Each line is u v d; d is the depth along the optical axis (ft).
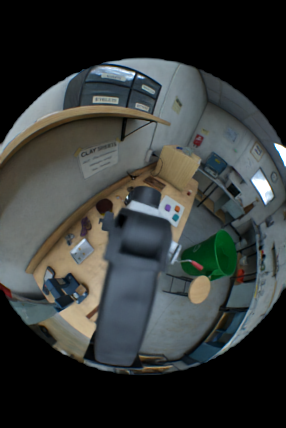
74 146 0.713
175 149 2.079
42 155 0.403
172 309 2.893
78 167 1.002
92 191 1.601
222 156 4.244
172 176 2.618
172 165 2.358
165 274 3.951
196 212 6.804
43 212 0.806
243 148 2.356
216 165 4.153
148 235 0.276
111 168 1.636
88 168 1.170
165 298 3.244
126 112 0.384
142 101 0.575
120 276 0.212
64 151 0.642
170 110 1.284
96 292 1.018
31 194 0.507
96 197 1.723
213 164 4.259
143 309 0.170
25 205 0.458
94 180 1.467
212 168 4.615
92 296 0.956
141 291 0.200
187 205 2.496
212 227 6.391
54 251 1.126
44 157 0.445
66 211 1.260
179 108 1.338
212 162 4.217
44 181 0.625
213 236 2.874
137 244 0.270
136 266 0.223
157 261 0.240
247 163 2.839
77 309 0.706
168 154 2.176
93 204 1.768
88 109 0.193
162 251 0.255
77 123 0.482
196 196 6.931
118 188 2.238
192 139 4.894
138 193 0.533
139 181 2.585
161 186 2.659
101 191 1.808
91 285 1.060
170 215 2.117
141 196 0.521
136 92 0.315
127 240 0.267
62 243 1.263
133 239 0.269
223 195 5.953
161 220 0.323
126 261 0.225
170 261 1.159
